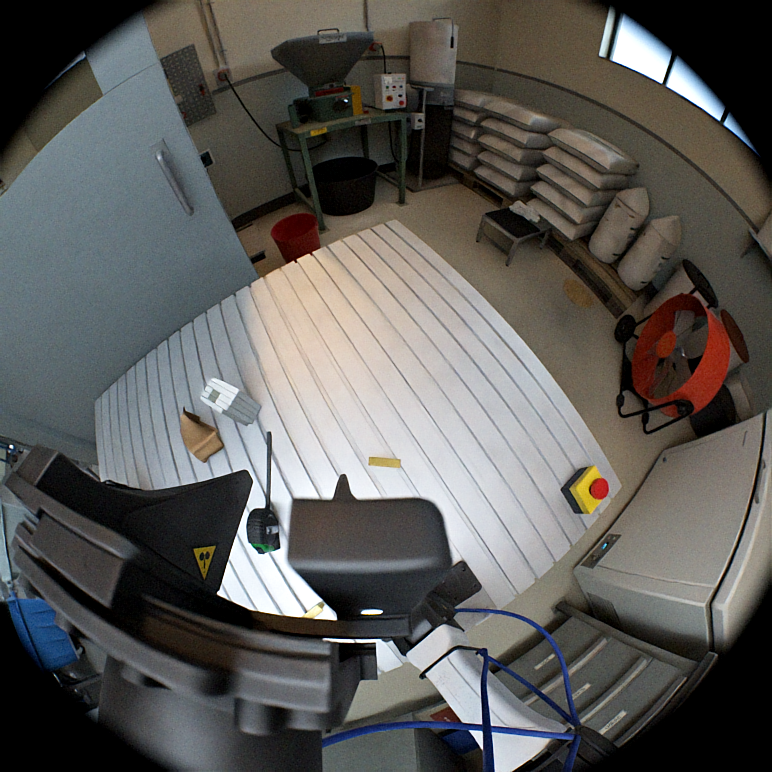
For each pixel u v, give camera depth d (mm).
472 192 2010
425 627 230
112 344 582
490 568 376
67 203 216
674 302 842
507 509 417
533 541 386
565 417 474
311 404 514
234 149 1324
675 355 818
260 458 475
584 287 1507
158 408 526
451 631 210
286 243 1394
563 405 485
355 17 643
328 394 521
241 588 372
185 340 600
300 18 551
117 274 451
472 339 554
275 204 1956
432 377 527
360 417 500
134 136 229
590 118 982
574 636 522
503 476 441
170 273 570
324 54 688
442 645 193
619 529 806
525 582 355
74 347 471
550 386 503
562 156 1079
